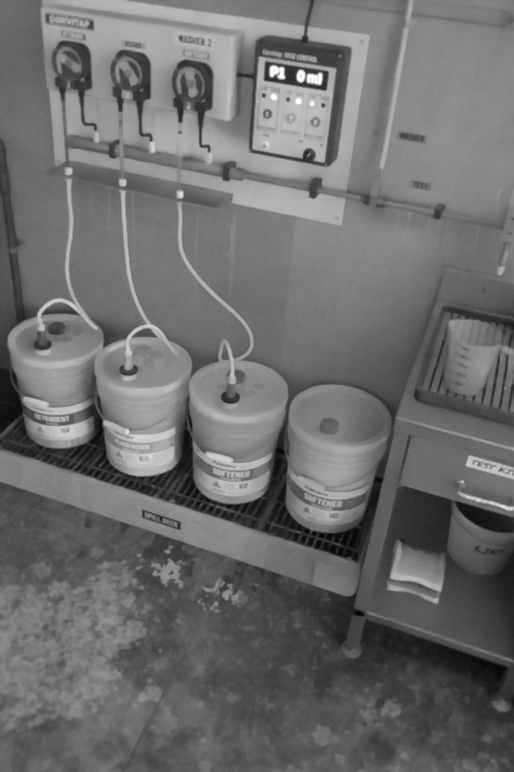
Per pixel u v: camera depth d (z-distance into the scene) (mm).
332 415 2257
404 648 2199
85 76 2053
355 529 2533
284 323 2366
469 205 1979
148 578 2344
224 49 1902
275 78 1885
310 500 2287
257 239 2248
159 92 2022
